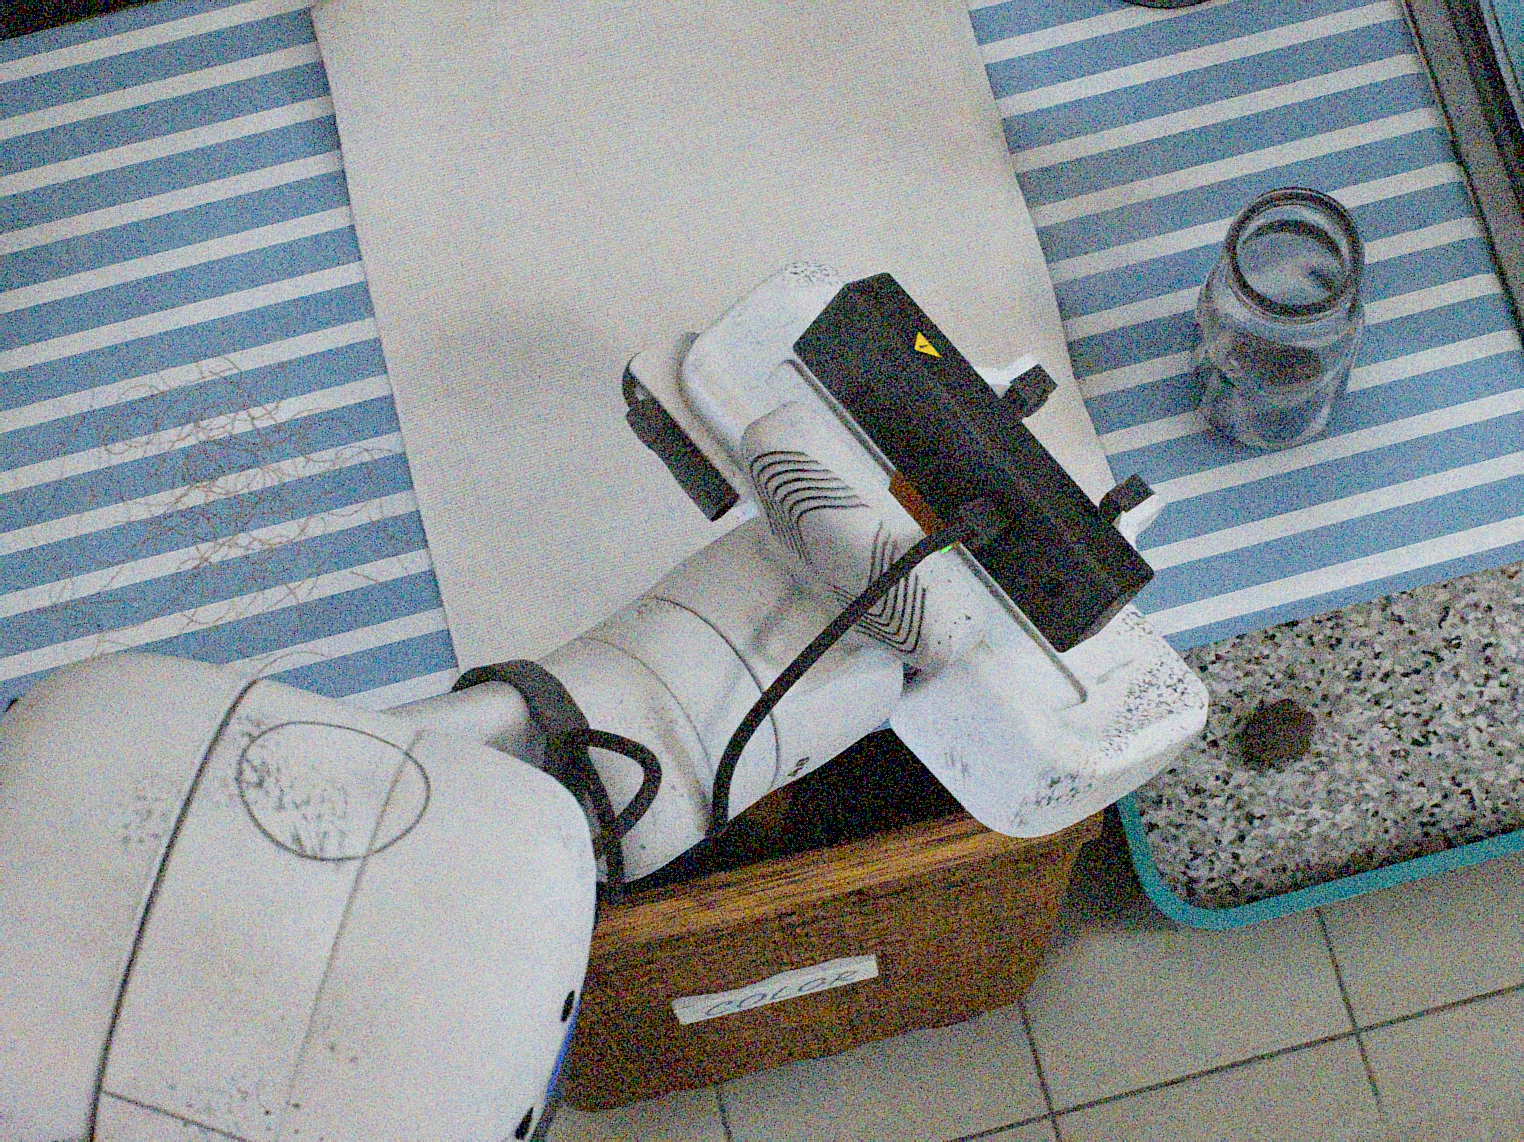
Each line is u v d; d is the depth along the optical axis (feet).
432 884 1.689
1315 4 4.014
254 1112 1.676
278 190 3.964
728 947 5.017
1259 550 3.797
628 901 4.799
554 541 3.809
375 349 3.897
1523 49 3.894
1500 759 6.526
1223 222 3.926
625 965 5.010
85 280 3.933
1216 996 6.549
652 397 3.222
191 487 3.848
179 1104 1.678
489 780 1.755
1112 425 3.849
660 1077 6.256
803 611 3.018
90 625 3.798
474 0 4.024
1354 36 3.999
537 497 3.826
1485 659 6.583
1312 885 6.454
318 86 4.007
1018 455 3.028
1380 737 6.546
